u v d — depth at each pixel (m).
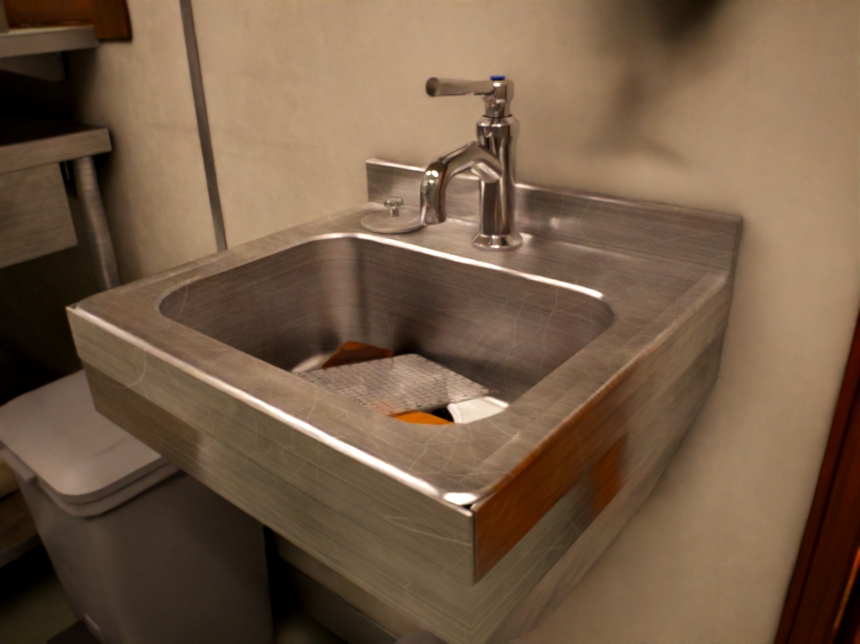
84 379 1.043
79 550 0.918
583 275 0.573
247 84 0.880
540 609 0.487
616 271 0.579
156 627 0.978
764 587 0.652
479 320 0.622
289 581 1.283
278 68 0.834
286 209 0.916
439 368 0.634
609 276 0.569
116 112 1.112
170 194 1.089
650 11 0.541
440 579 0.354
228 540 1.044
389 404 0.545
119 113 1.107
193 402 0.460
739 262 0.565
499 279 0.597
